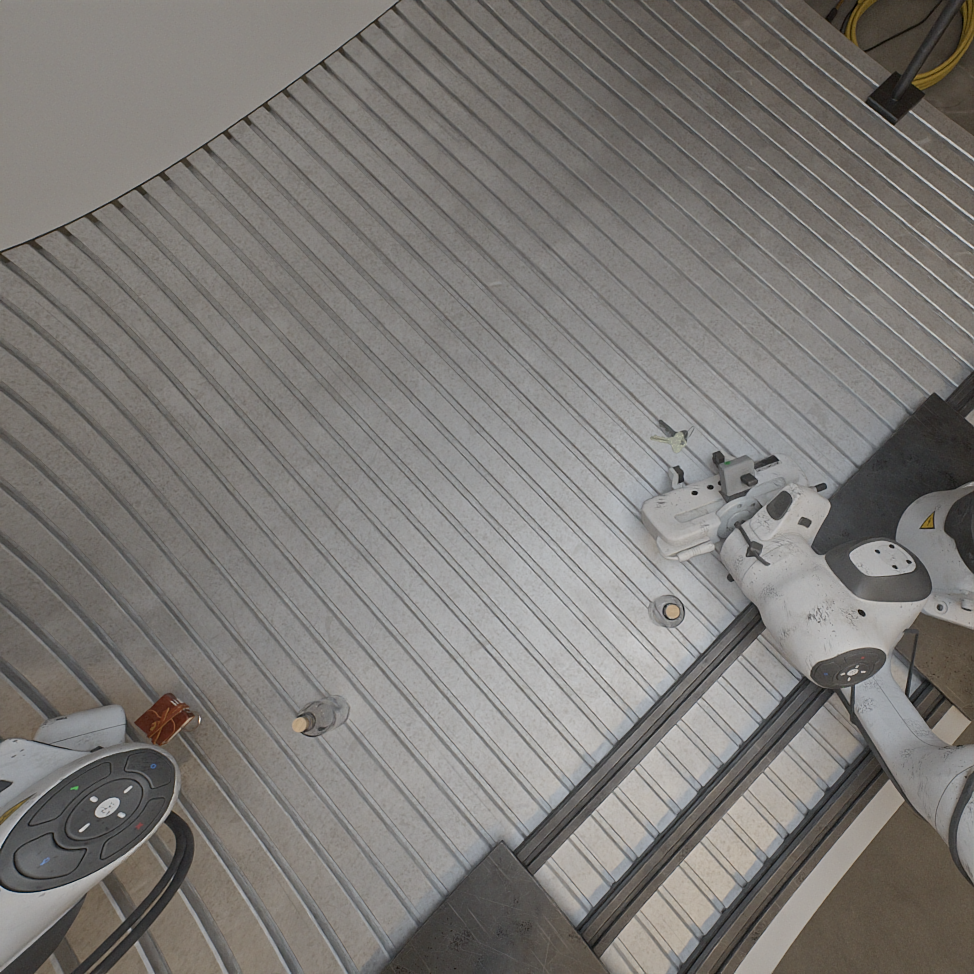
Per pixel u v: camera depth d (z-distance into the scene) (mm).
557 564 807
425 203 924
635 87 970
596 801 717
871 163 940
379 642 785
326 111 958
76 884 453
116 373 863
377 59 979
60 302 886
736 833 744
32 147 843
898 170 938
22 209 878
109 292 890
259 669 781
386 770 761
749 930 690
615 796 747
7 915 443
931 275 904
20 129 829
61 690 774
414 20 995
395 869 728
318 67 975
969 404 824
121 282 906
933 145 947
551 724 764
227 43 882
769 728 735
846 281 897
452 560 819
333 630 788
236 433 845
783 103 964
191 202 936
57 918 480
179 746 758
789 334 879
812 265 911
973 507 652
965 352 873
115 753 483
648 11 1009
